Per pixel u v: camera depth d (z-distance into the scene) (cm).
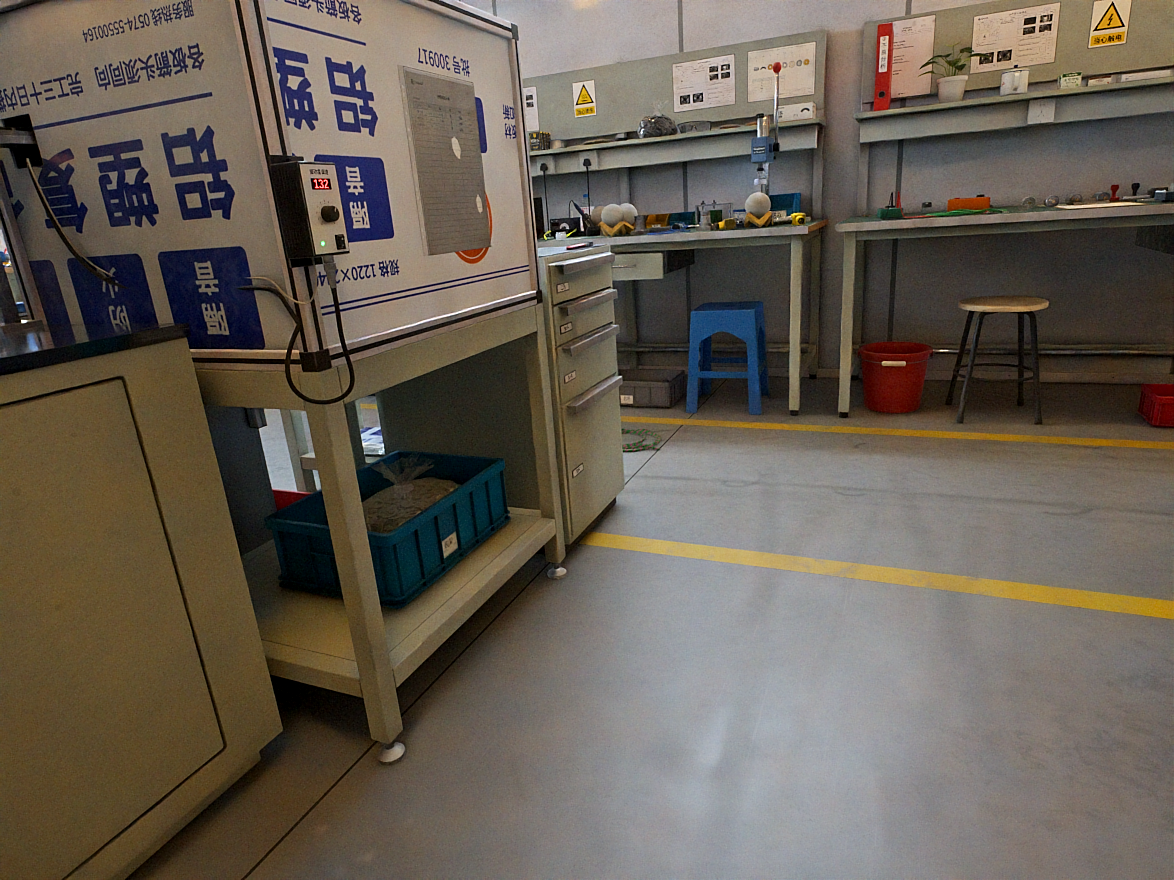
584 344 183.6
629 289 384.6
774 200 342.7
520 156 152.7
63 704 91.4
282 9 94.4
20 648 86.5
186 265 107.8
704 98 340.0
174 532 104.2
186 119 99.0
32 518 86.9
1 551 84.1
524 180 154.0
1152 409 257.5
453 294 133.9
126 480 97.3
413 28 119.0
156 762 103.7
